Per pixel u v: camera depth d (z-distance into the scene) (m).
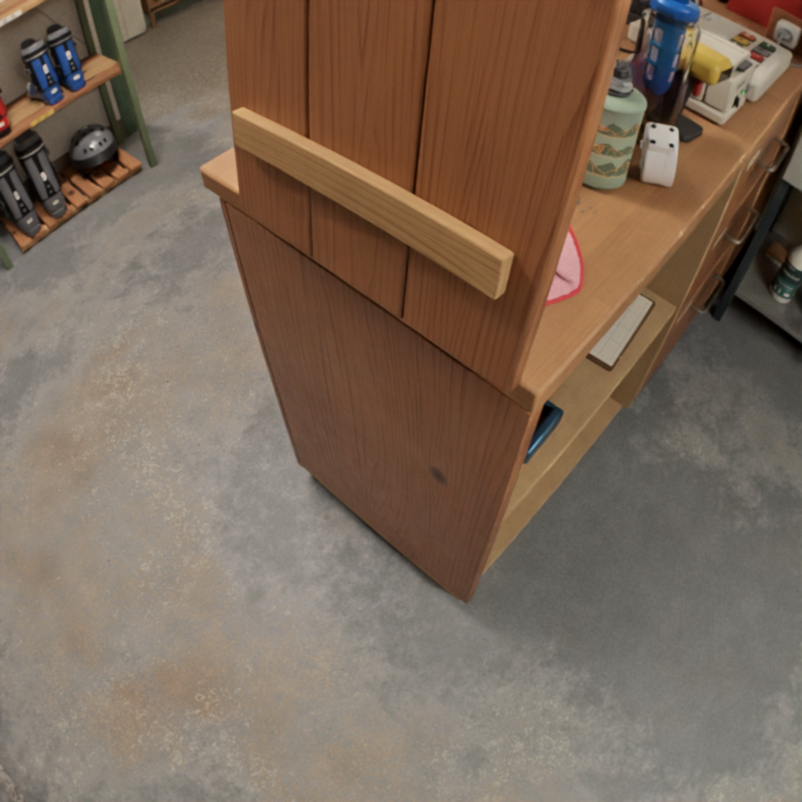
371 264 0.632
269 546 1.501
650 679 1.313
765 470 1.613
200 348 1.828
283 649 1.362
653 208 0.778
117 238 2.110
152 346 1.833
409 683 1.325
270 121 0.595
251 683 1.313
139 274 2.003
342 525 1.536
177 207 2.193
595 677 1.324
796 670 1.289
